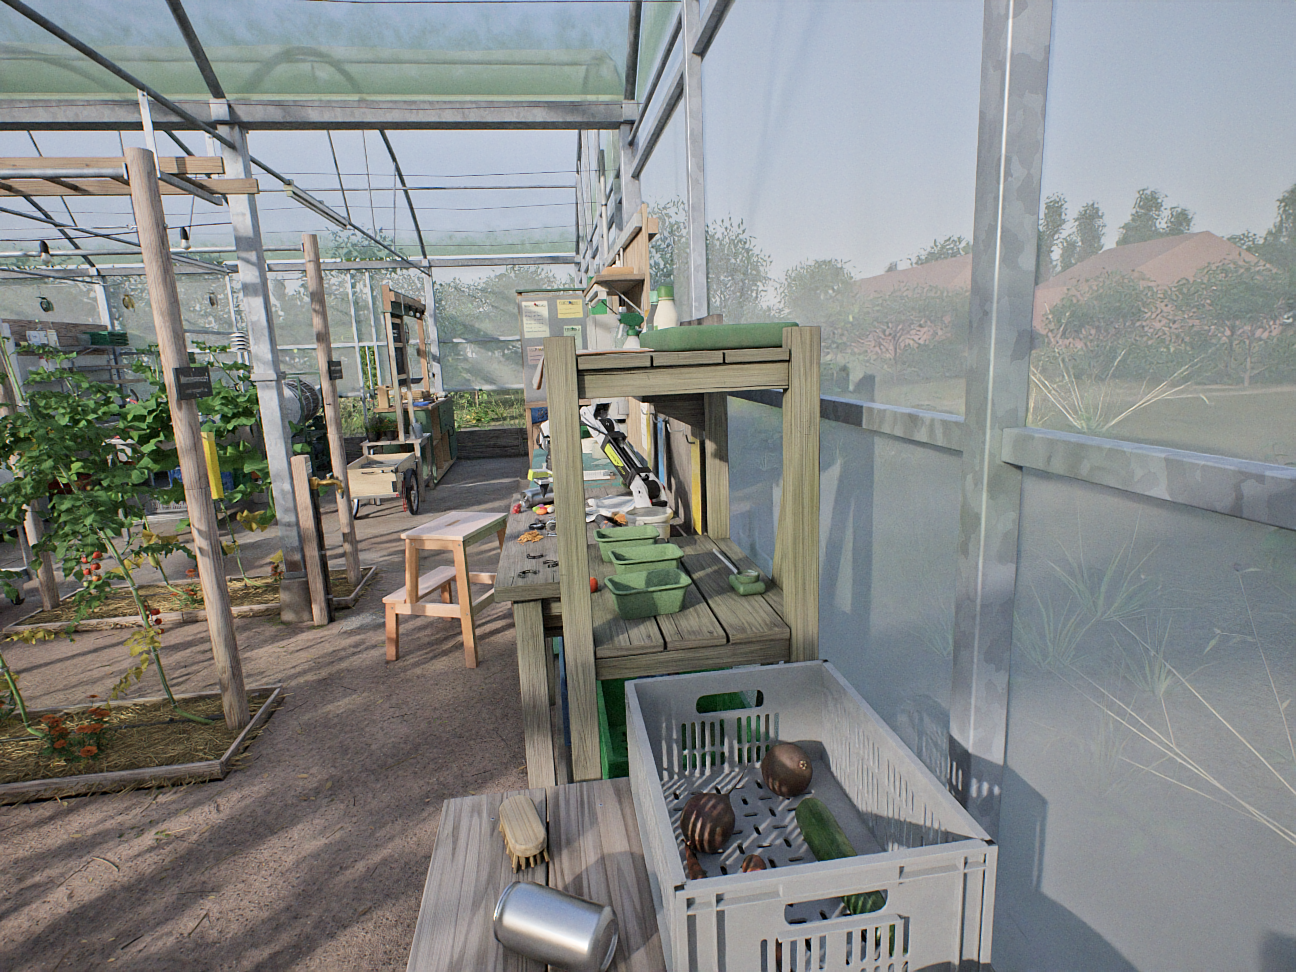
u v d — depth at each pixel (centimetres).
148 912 187.7
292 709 293.8
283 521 385.3
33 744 263.4
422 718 282.4
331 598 388.4
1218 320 1564.2
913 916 65.3
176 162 282.8
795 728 103.0
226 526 635.0
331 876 197.9
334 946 174.2
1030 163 76.2
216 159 284.8
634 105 363.8
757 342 112.1
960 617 89.8
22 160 274.4
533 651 177.2
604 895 82.4
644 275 280.0
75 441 394.1
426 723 278.4
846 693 93.5
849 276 1971.2
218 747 258.1
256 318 363.9
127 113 335.2
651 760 79.5
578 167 797.9
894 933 71.2
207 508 253.9
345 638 366.9
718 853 88.4
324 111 346.5
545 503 255.8
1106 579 336.5
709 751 101.7
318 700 301.2
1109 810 210.1
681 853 86.7
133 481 387.6
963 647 89.6
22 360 733.8
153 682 325.5
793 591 110.4
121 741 263.0
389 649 337.0
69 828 223.9
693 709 100.0
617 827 94.0
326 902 188.6
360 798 232.6
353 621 390.2
